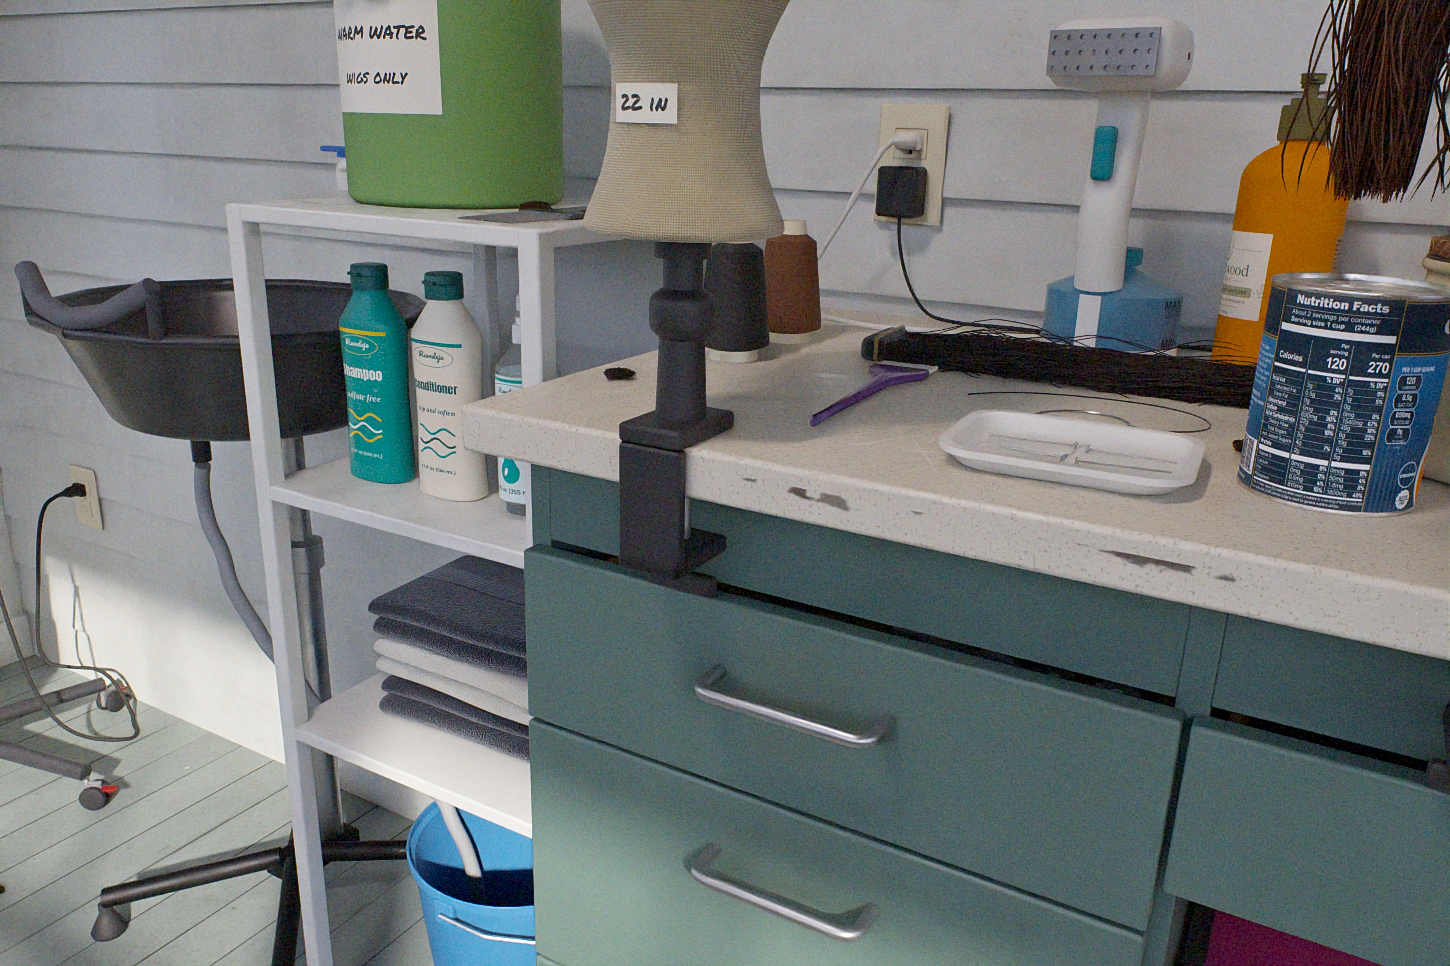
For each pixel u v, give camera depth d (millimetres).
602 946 864
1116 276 875
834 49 1113
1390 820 545
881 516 599
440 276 1036
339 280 1558
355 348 1107
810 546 697
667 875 808
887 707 676
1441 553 516
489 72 1011
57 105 1789
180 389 1175
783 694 714
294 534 1454
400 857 1590
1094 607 614
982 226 1087
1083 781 623
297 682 1203
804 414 736
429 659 1174
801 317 961
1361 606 490
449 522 1037
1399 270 920
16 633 2249
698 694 704
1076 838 634
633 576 757
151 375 1168
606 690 792
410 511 1064
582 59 1264
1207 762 584
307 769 1237
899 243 1102
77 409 1983
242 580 1855
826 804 718
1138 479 573
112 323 1124
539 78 1051
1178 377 797
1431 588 476
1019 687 628
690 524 705
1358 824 554
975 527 573
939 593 660
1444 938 547
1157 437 659
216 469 1811
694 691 751
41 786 1844
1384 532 542
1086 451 649
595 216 613
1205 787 588
